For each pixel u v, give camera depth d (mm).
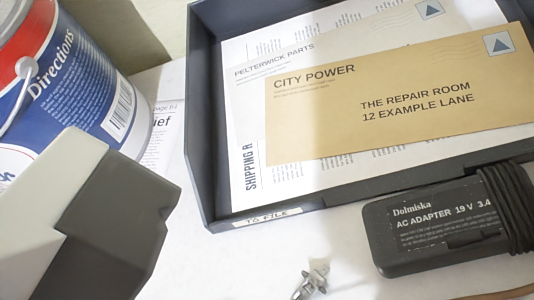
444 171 368
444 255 313
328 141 414
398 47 448
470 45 421
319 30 498
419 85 415
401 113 406
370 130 406
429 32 446
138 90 524
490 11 440
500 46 410
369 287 346
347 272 357
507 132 369
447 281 331
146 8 528
